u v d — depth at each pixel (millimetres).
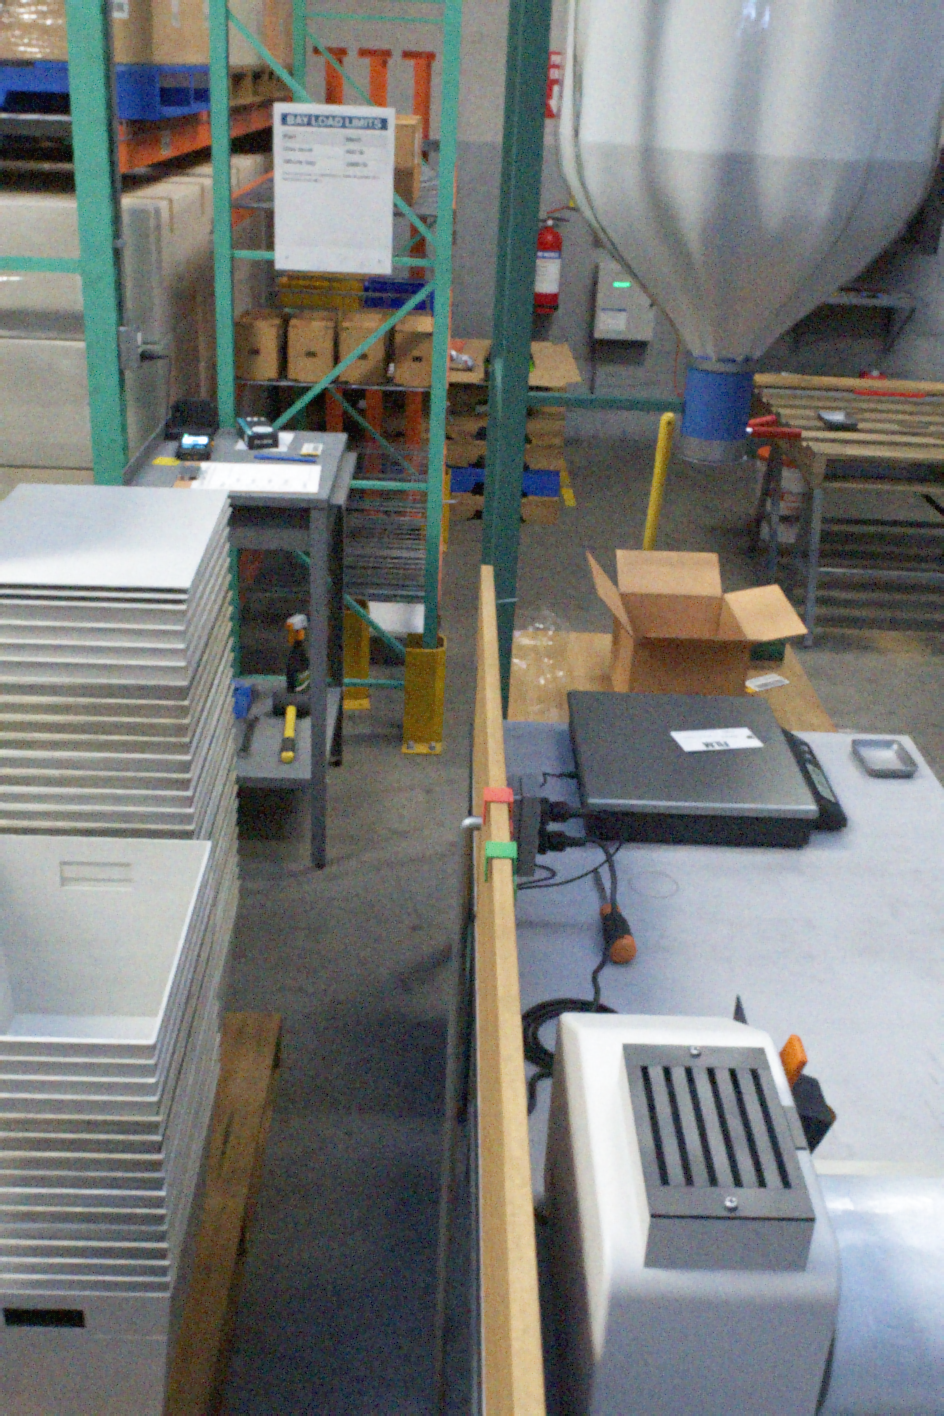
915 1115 1411
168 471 3242
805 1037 1519
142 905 2046
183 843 2017
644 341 7282
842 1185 985
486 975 1350
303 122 3498
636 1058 964
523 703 2621
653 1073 951
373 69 5212
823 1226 875
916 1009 1574
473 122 6829
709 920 1721
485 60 6712
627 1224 869
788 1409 894
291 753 3470
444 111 3482
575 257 7102
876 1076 1464
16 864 2019
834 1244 864
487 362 6225
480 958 1517
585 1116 974
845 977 1625
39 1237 1733
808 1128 1187
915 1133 1387
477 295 7175
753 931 1704
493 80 6750
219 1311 2107
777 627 2527
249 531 3182
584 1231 952
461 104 6794
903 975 1634
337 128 3505
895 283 7169
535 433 6074
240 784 3410
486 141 6866
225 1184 2347
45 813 2035
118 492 2275
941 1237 943
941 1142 1376
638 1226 868
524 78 1923
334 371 3764
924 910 1765
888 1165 1295
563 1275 1075
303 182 3558
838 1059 1487
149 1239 1738
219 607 2241
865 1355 913
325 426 6531
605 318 7099
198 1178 2038
